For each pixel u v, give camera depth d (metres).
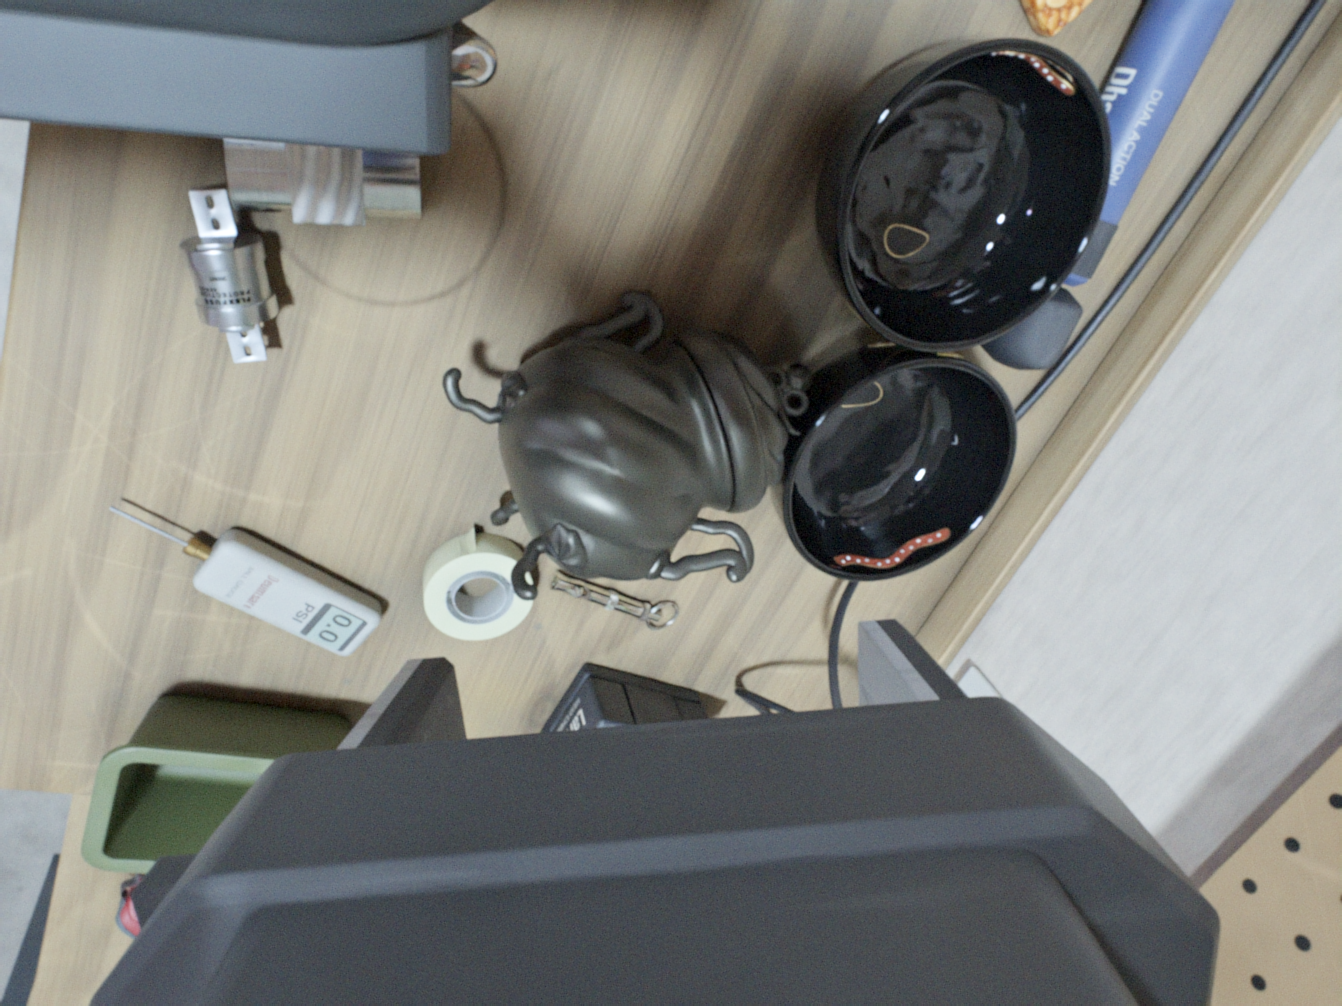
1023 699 0.502
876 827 0.086
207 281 0.325
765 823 0.087
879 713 0.105
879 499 0.480
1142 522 0.462
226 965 0.080
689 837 0.087
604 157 0.364
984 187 0.401
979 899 0.079
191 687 0.447
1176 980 0.091
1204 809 0.402
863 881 0.082
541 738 0.106
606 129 0.359
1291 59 0.425
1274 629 0.393
